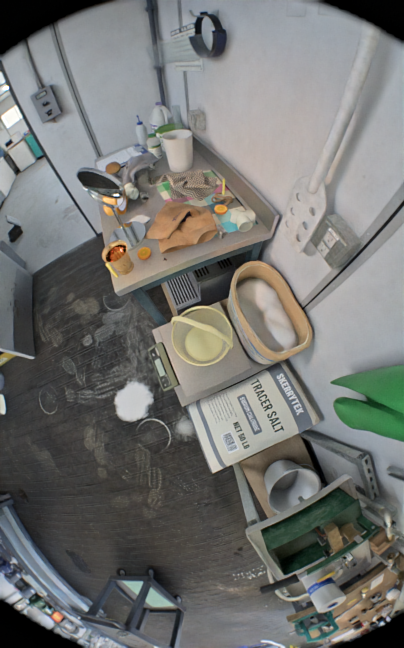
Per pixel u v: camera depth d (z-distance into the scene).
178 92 0.660
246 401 0.918
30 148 2.468
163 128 0.783
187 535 1.022
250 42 0.161
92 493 1.108
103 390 1.362
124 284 0.642
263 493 1.028
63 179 1.048
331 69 0.122
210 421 0.907
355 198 0.323
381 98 0.104
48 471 1.132
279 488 1.030
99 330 1.496
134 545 0.963
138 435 1.270
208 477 1.181
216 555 0.949
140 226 0.697
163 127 0.789
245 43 0.172
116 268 0.611
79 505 1.057
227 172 0.741
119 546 0.946
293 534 0.370
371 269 0.378
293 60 0.157
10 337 1.161
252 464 1.095
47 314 1.549
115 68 0.437
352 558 0.215
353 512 0.354
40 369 1.401
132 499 1.115
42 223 1.945
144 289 0.729
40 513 0.962
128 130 0.957
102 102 0.652
